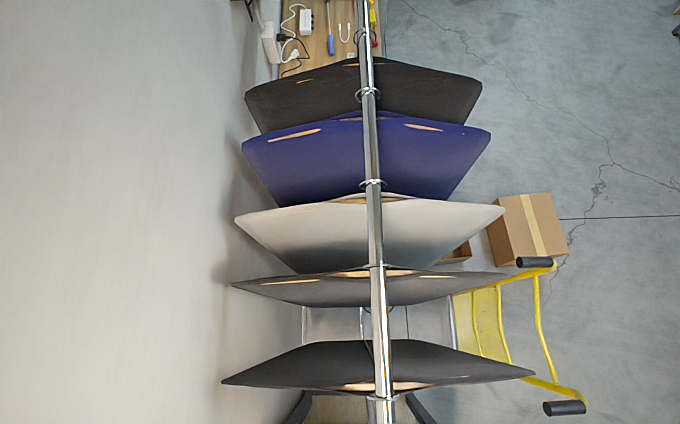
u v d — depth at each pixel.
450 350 0.876
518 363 1.845
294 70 1.391
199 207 0.635
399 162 0.784
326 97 0.750
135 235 0.445
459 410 1.780
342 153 0.733
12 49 0.289
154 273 0.485
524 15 2.616
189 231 0.593
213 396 0.670
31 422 0.295
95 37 0.385
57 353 0.323
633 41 2.515
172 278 0.532
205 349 0.641
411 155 0.752
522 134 2.289
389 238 0.791
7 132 0.282
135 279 0.442
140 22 0.471
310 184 0.894
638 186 2.153
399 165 0.799
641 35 2.531
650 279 1.970
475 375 0.536
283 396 1.304
